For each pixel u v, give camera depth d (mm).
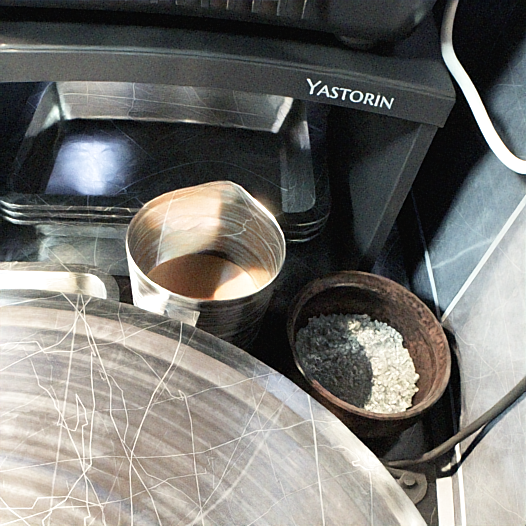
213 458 199
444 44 249
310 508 196
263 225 316
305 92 258
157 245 343
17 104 424
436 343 356
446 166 373
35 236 442
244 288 358
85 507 189
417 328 375
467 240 347
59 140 460
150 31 249
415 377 378
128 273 431
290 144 459
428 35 264
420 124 271
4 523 185
